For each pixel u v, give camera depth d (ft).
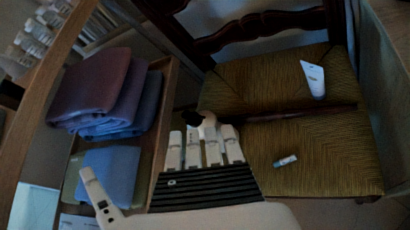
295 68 1.790
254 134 1.729
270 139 1.640
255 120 1.727
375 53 1.388
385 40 1.102
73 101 1.903
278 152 1.558
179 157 0.729
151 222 0.232
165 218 0.238
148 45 2.910
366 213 2.150
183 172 0.587
